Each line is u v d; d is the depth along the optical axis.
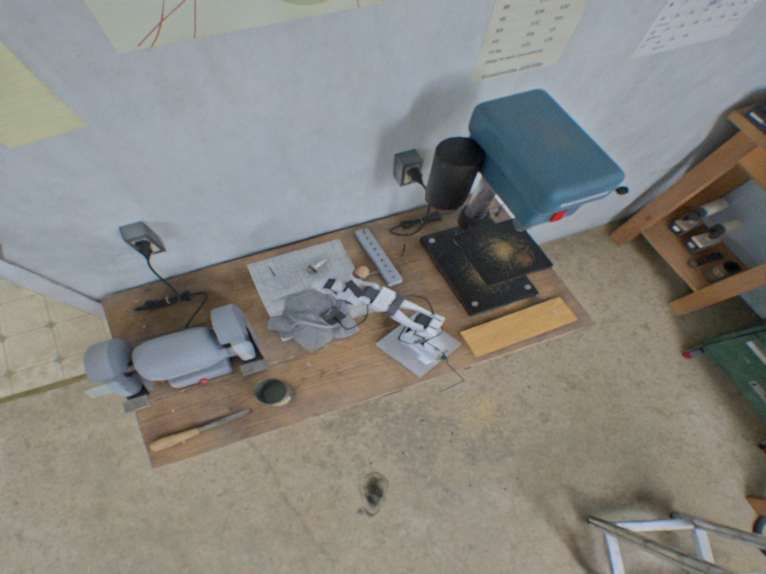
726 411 1.870
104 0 0.520
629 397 1.900
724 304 2.076
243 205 1.034
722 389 1.909
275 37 0.643
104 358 0.914
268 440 1.839
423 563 1.647
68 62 0.578
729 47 1.053
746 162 1.450
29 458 1.814
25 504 1.741
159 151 0.784
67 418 1.881
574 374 1.944
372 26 0.678
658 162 1.652
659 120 1.314
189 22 0.580
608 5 0.794
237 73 0.681
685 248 1.973
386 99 0.846
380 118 0.894
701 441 1.820
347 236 1.281
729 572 1.030
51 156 0.716
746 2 0.900
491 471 1.781
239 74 0.684
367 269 1.203
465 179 0.812
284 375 1.114
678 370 1.947
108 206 0.880
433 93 0.873
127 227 0.954
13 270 0.965
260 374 1.115
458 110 0.951
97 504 1.740
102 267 1.091
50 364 1.979
